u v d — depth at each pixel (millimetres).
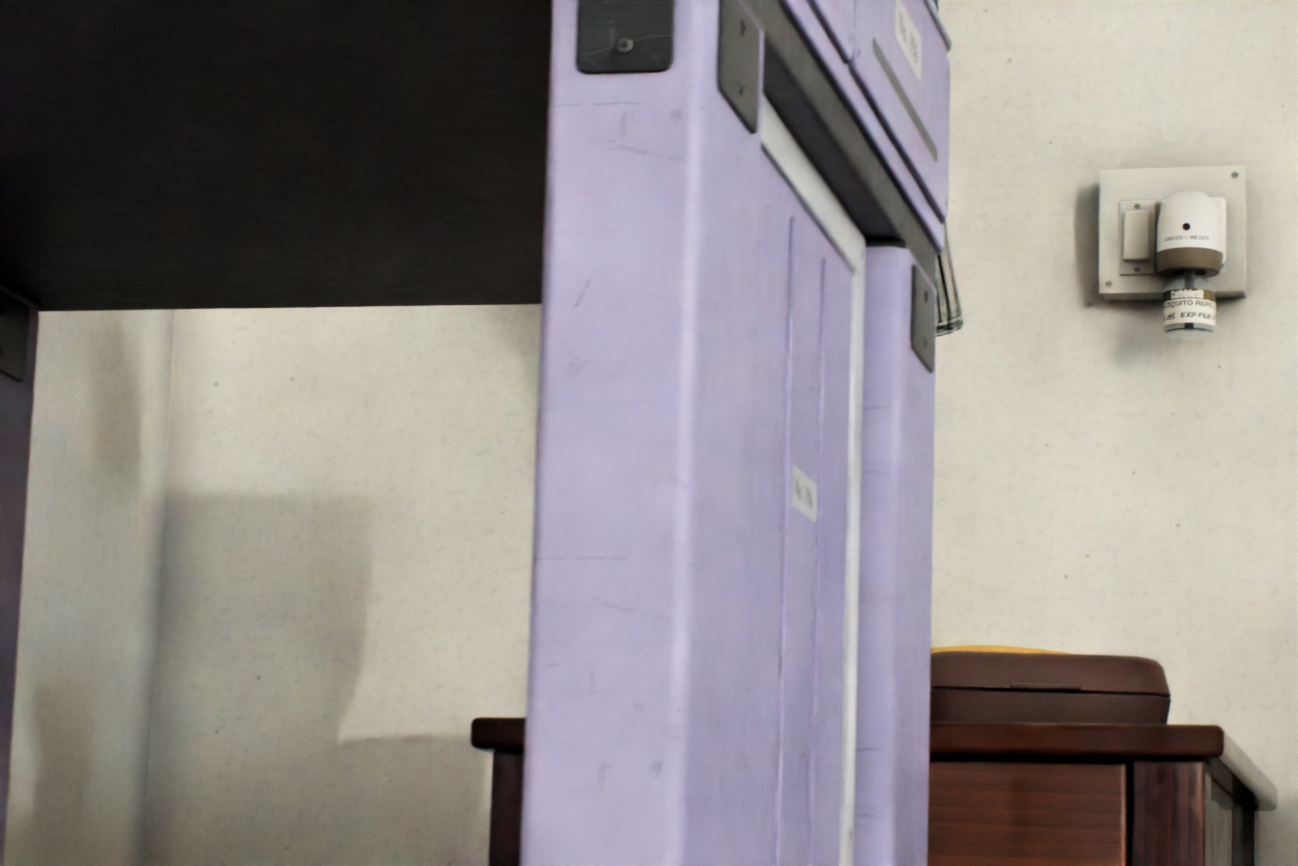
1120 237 2694
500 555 2805
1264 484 2667
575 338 1337
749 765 1523
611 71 1352
